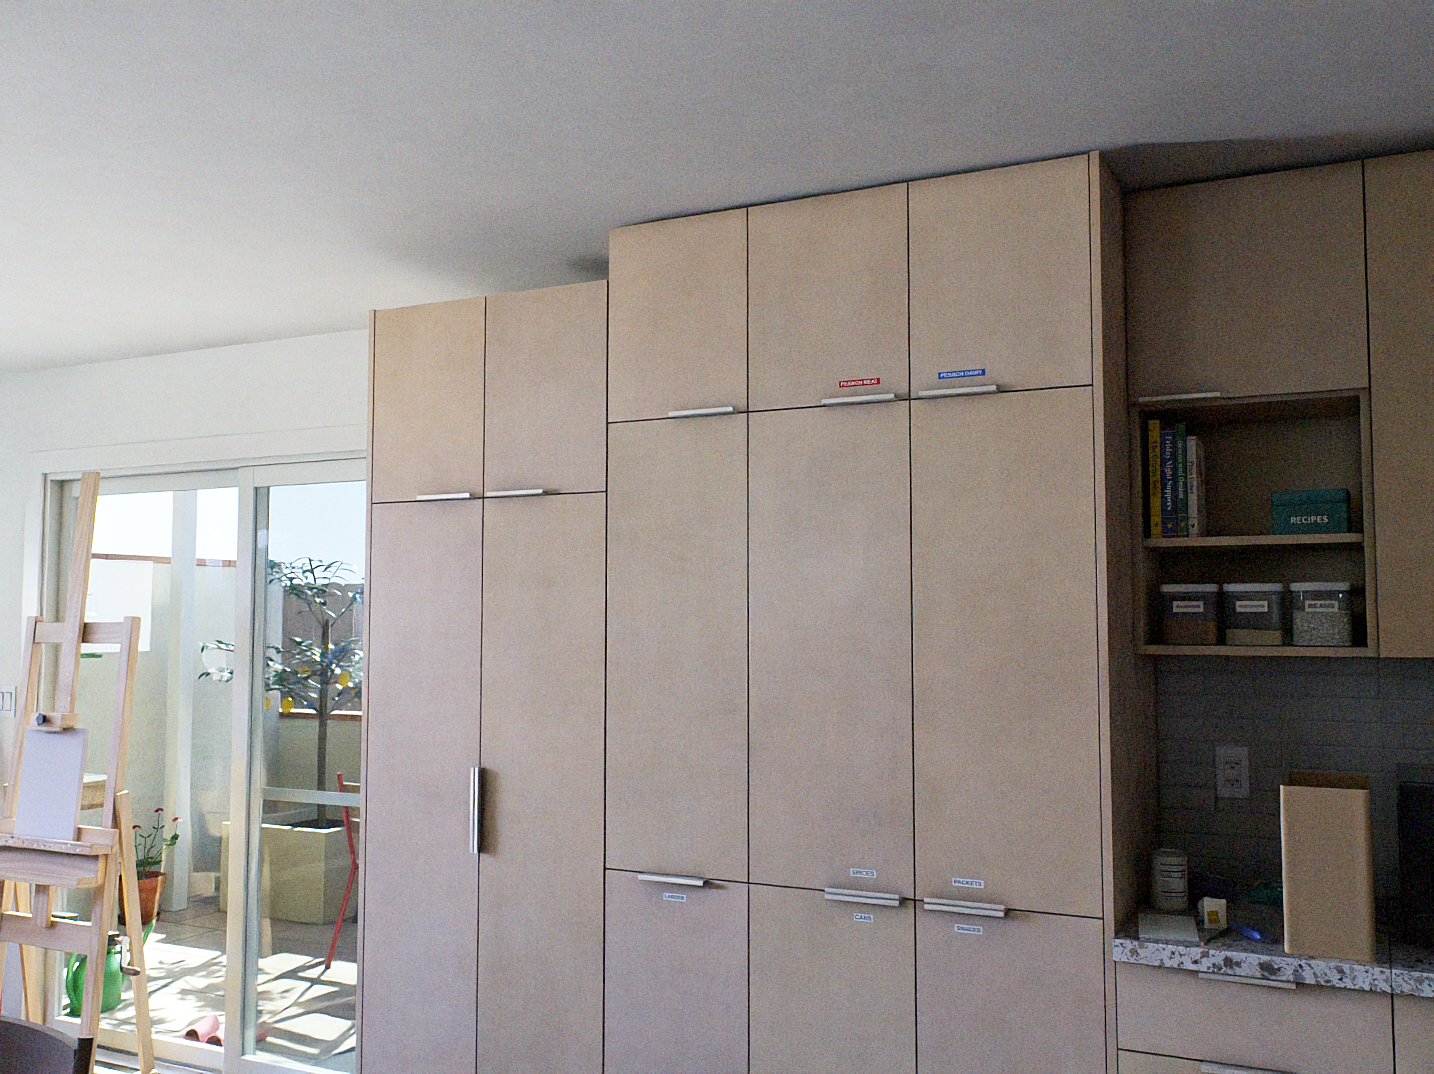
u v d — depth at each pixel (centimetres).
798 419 280.1
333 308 389.1
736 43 209.8
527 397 312.1
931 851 261.5
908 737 265.0
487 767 310.9
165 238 317.7
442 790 316.5
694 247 294.1
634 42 209.5
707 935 282.6
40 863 416.4
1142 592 275.9
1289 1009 231.0
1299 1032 230.1
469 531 317.4
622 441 299.6
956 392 262.5
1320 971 226.5
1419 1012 222.0
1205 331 270.6
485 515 315.6
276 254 331.5
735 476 286.1
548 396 309.4
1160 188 280.7
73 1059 201.9
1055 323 256.6
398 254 331.3
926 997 260.2
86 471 471.1
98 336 428.1
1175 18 201.4
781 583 279.6
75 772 414.4
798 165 266.2
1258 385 265.4
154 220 303.4
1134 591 275.9
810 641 275.8
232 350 441.9
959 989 257.4
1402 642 251.1
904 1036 261.8
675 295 295.5
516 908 304.9
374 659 328.3
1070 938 248.5
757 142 253.4
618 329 301.8
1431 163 253.8
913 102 233.8
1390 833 278.5
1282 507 268.5
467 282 358.8
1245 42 209.8
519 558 310.4
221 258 335.2
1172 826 298.0
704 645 287.0
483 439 317.2
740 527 284.8
